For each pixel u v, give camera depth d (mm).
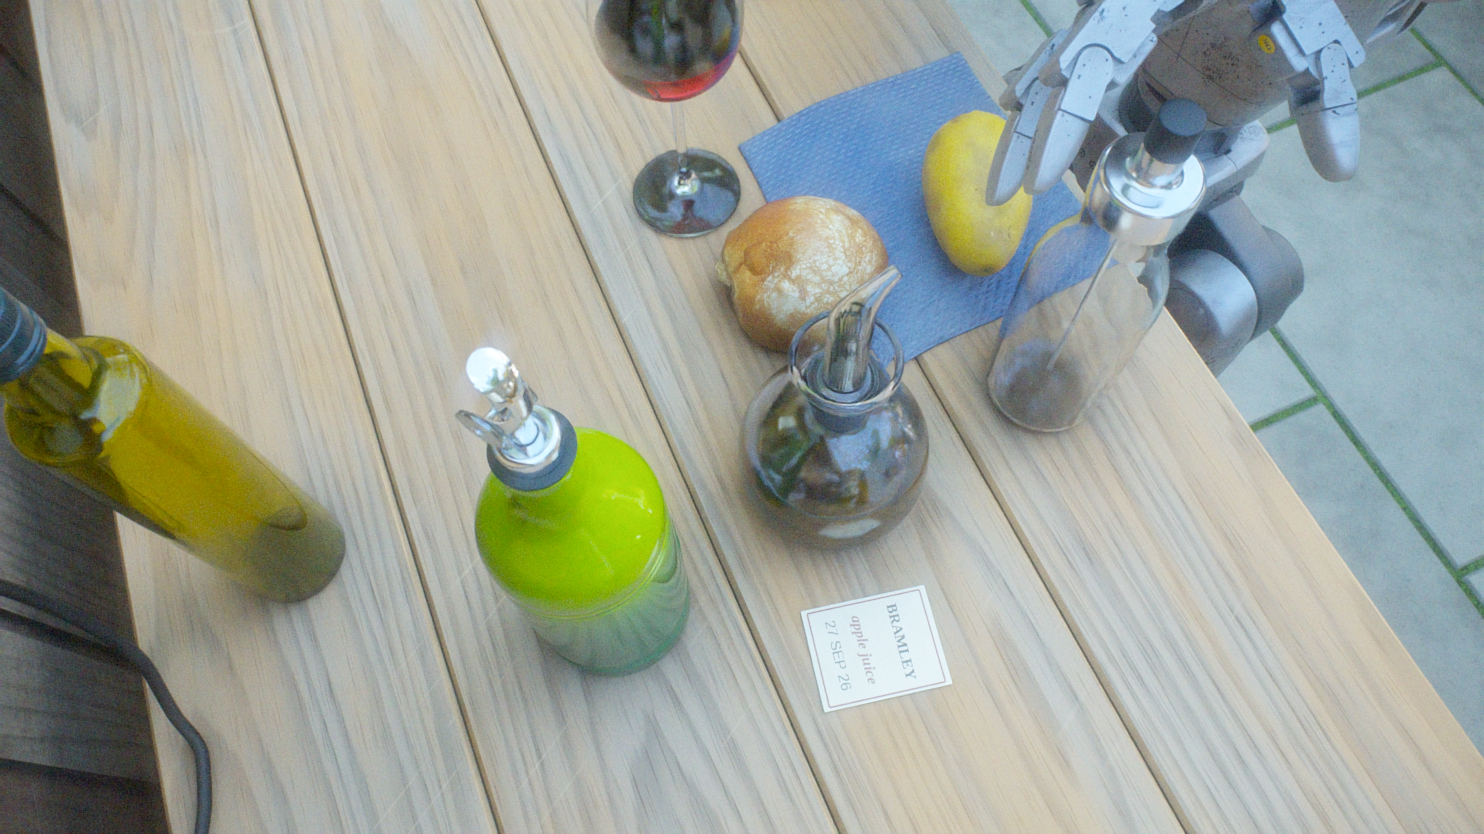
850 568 584
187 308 670
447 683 564
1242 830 519
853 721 548
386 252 684
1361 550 1448
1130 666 555
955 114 718
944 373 634
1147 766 539
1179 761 534
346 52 761
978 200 616
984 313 649
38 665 629
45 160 950
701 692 556
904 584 579
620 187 701
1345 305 1616
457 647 570
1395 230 1673
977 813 526
